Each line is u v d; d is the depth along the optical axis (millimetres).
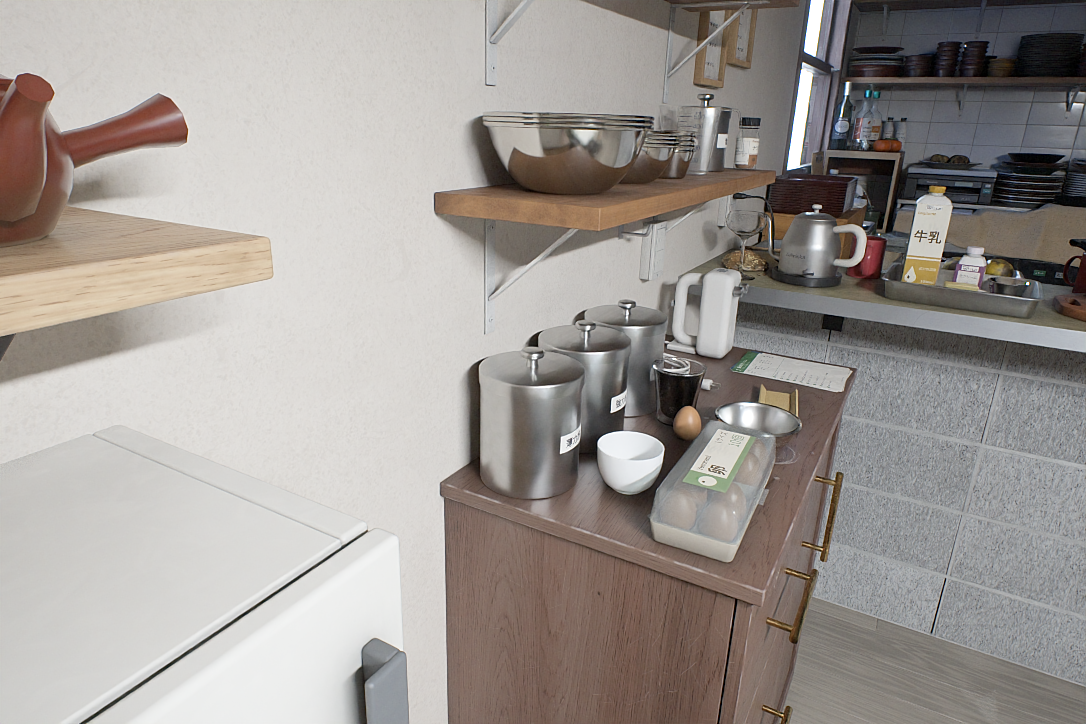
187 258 339
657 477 979
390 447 844
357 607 362
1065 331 1340
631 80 1252
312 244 678
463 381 957
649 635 851
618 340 1041
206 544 369
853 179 2470
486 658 1013
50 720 261
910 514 1898
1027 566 1787
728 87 1773
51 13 451
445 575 1012
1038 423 1688
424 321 856
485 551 954
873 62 3264
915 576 1937
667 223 1563
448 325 902
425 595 975
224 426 628
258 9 580
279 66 608
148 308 546
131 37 497
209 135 563
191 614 317
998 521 1793
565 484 926
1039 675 1830
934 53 3232
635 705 893
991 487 1779
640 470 895
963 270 1546
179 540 372
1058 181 3047
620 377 1028
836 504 1142
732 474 844
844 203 2250
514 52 916
